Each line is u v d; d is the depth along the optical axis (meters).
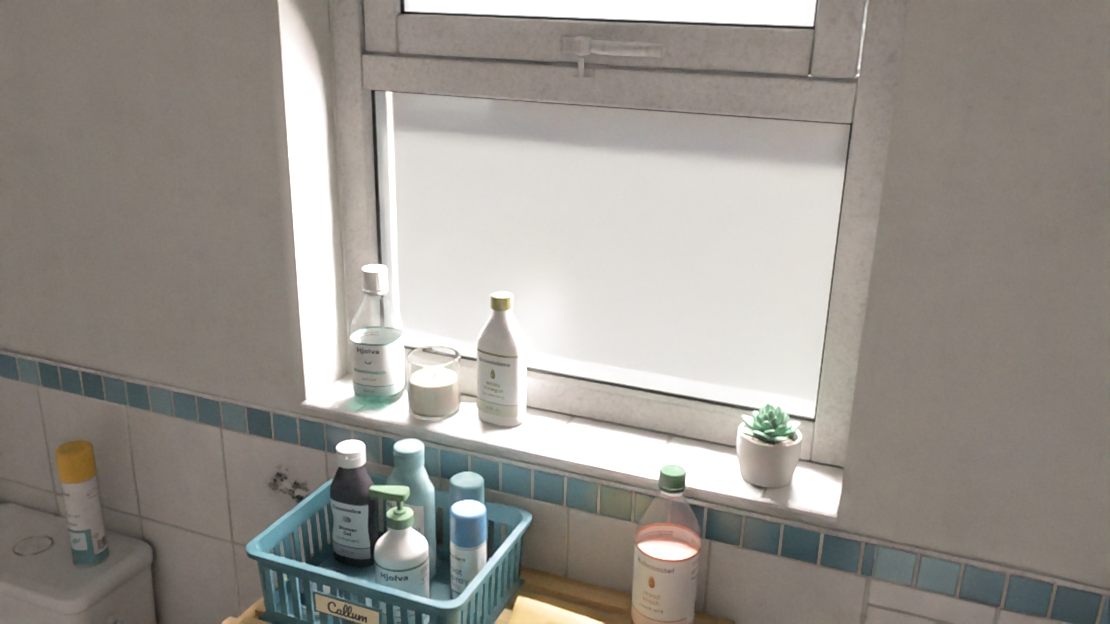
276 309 1.430
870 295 1.090
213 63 1.340
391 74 1.369
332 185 1.445
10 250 1.611
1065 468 1.066
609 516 1.309
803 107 1.168
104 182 1.485
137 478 1.652
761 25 1.176
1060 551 1.096
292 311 1.420
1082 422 1.045
